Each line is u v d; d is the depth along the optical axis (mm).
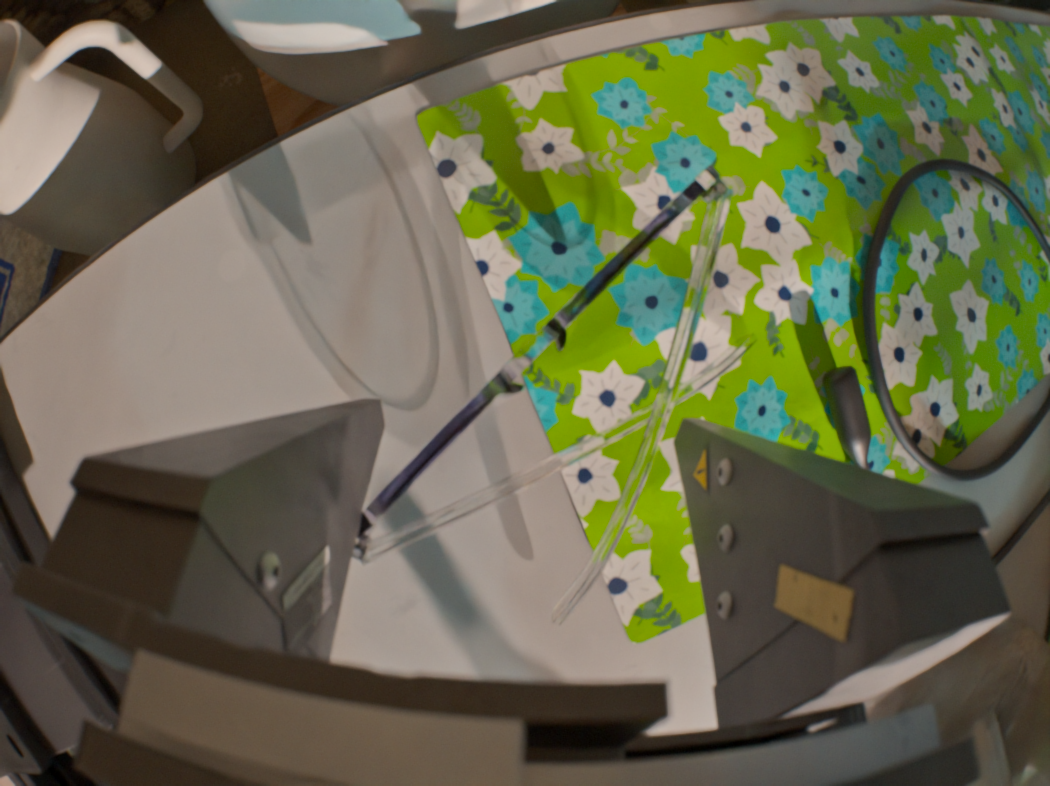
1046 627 209
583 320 179
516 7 179
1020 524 201
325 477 101
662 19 178
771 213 183
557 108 176
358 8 161
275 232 172
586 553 184
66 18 251
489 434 180
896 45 185
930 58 186
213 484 58
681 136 179
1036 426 192
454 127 174
